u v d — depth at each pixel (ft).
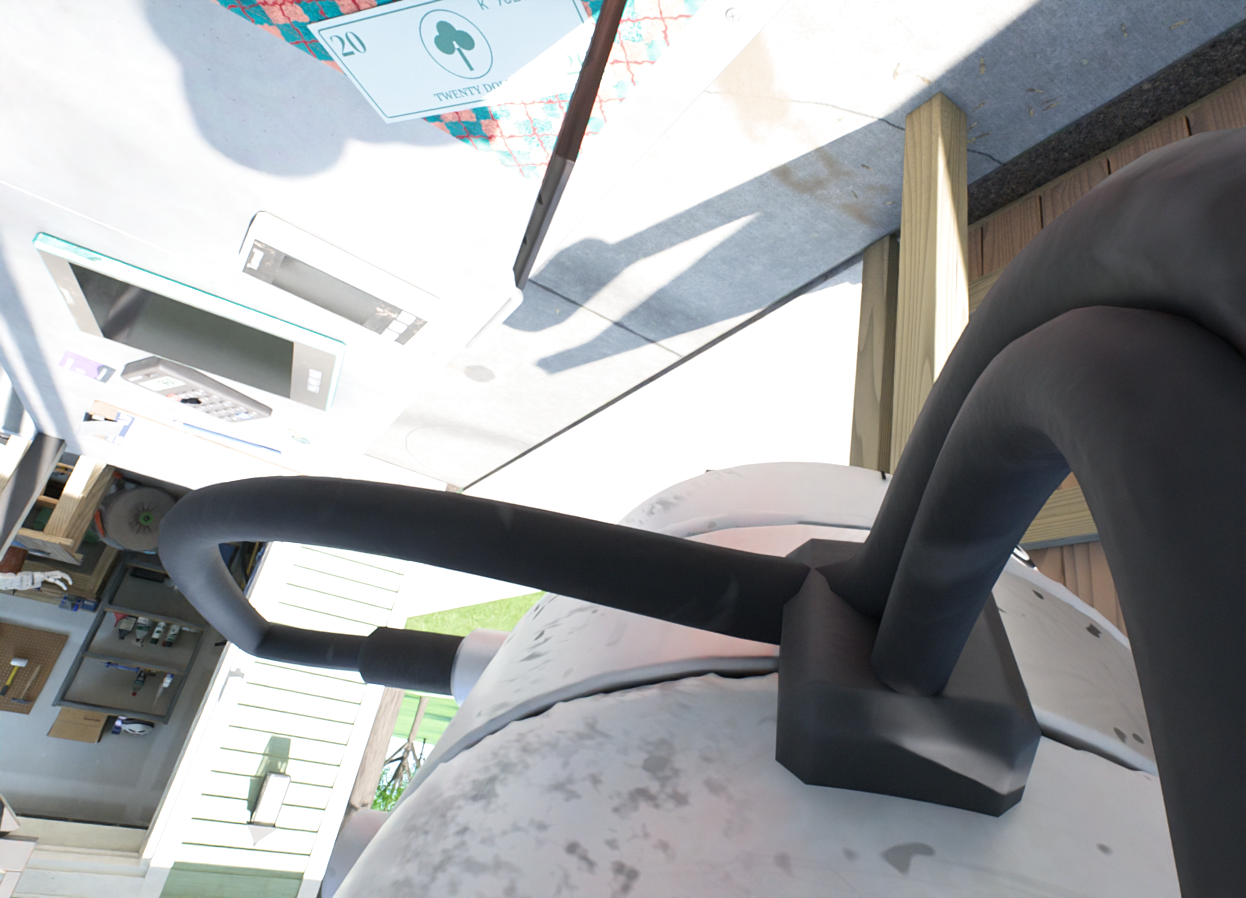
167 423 3.562
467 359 9.583
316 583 12.973
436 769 0.167
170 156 1.691
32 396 3.550
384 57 1.306
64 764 20.976
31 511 22.103
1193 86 4.492
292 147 1.589
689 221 6.400
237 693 11.756
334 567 13.202
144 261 2.156
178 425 3.483
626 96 1.294
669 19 1.146
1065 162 5.160
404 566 13.872
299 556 12.935
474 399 10.722
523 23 1.194
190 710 22.900
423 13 1.210
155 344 2.565
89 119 1.623
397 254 1.891
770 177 5.769
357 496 0.166
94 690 21.775
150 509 19.545
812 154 5.486
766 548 0.194
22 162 1.815
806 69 4.848
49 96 1.578
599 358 8.931
